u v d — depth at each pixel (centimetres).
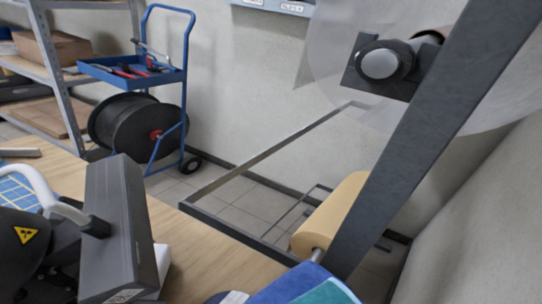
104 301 15.4
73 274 20.1
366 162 133.5
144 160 153.4
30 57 155.7
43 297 18.4
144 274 15.9
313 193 159.7
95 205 19.4
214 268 31.7
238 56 138.2
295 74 128.4
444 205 124.7
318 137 139.4
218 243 34.7
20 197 36.8
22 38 149.8
